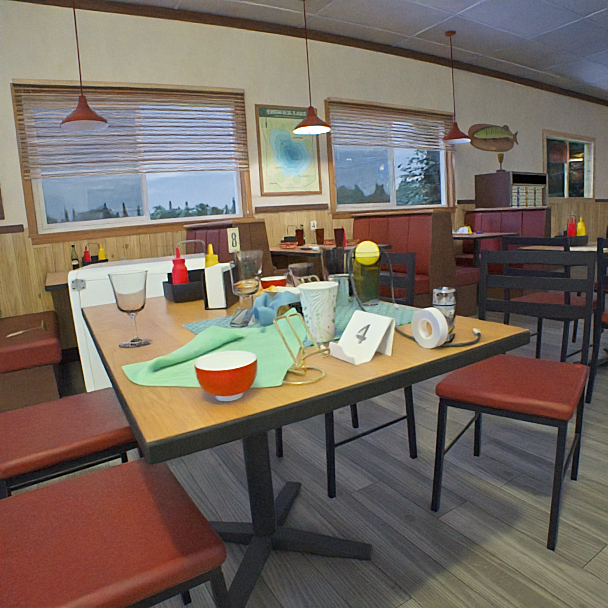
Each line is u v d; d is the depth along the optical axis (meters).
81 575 0.647
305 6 3.643
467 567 1.185
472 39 4.508
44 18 3.037
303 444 1.992
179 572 0.674
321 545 1.270
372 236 4.437
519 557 1.198
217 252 3.146
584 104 6.835
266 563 1.268
